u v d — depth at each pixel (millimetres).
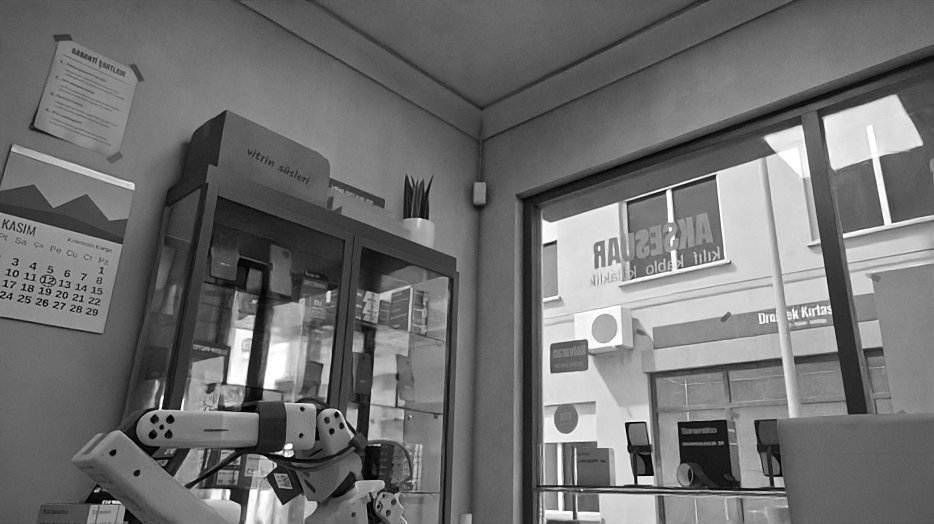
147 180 1952
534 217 2917
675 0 2405
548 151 2858
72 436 1680
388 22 2552
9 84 1741
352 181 2535
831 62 2112
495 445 2638
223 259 1892
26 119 1752
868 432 358
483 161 3133
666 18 2489
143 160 1956
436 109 2972
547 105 2917
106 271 1813
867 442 357
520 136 3003
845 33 2106
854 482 355
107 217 1844
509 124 3057
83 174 1820
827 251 2024
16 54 1768
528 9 2465
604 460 2141
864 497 351
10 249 1660
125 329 1823
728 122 2337
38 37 1817
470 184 3063
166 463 1059
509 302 2786
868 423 359
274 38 2402
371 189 2599
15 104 1741
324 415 537
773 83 2228
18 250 1672
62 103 1823
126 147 1928
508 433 2609
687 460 1954
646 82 2593
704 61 2436
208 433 466
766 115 2275
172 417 454
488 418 2700
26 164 1725
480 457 2675
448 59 2758
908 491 341
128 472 432
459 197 2985
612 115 2667
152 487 439
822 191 2080
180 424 455
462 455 2667
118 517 956
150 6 2075
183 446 496
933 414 344
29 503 1588
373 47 2666
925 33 1947
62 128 1809
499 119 3094
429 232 2495
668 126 2469
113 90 1934
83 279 1767
